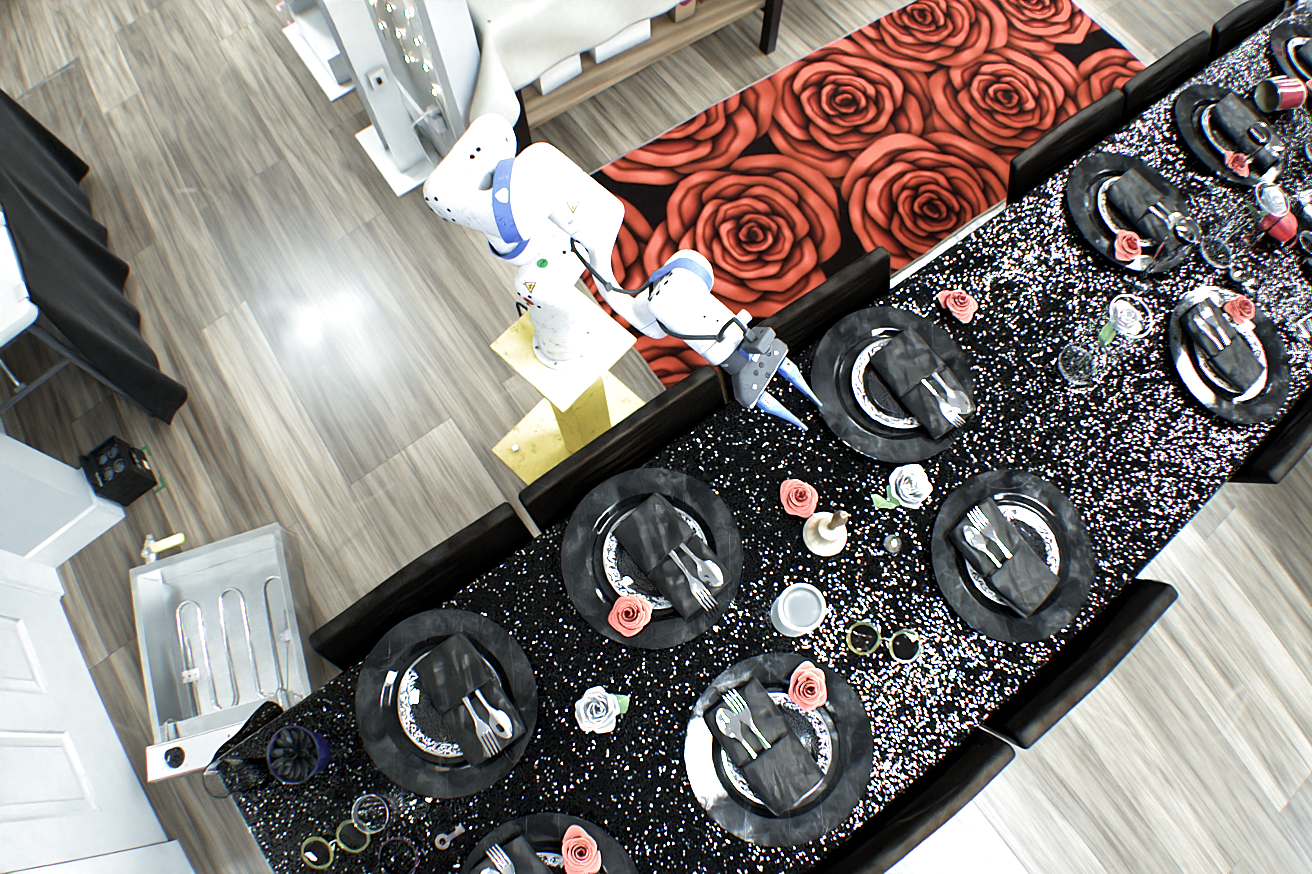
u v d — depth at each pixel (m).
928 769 1.357
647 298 1.188
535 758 1.368
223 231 2.591
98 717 2.014
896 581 1.466
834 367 1.588
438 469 2.315
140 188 2.663
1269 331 1.617
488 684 1.370
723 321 1.121
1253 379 1.550
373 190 2.632
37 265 1.816
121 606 2.179
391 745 1.360
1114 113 1.826
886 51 2.823
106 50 2.910
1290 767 2.003
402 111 2.415
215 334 2.464
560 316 1.478
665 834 1.327
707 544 1.486
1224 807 1.976
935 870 1.955
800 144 2.675
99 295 2.189
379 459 2.326
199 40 2.901
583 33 2.080
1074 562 1.458
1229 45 1.983
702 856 1.314
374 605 1.416
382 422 2.363
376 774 1.357
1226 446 1.547
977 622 1.421
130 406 2.385
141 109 2.790
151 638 2.048
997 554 1.444
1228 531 2.239
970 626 1.438
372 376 2.411
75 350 2.453
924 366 1.557
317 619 2.175
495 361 2.424
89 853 1.628
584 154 2.669
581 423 1.965
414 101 2.587
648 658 1.425
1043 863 1.951
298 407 2.380
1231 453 1.541
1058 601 1.435
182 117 2.767
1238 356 1.573
